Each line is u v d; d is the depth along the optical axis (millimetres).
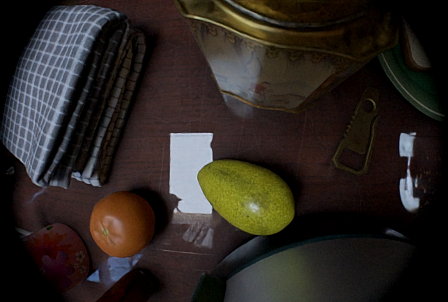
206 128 202
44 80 152
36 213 232
